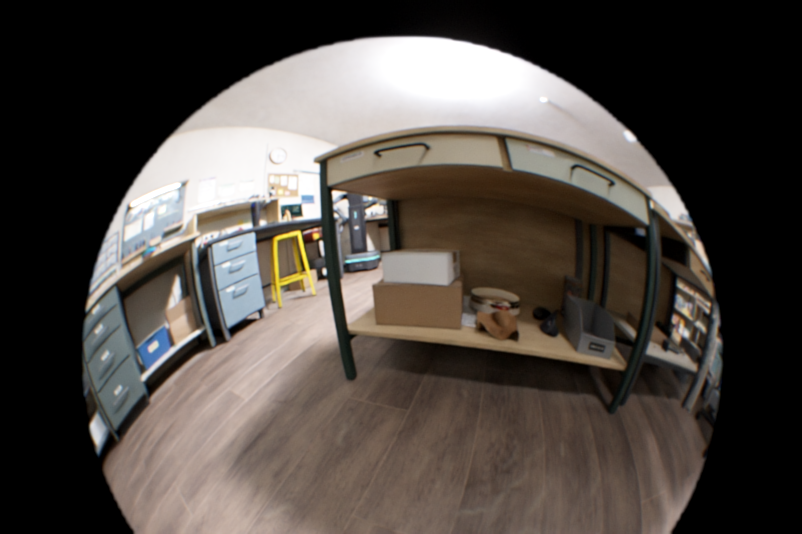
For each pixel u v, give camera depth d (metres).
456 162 0.318
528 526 0.274
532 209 0.650
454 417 0.584
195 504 0.249
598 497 0.248
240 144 0.769
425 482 0.422
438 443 0.514
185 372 0.892
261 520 0.299
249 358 0.963
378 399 0.670
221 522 0.246
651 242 0.154
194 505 0.244
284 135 1.220
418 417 0.596
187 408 0.600
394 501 0.385
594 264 0.592
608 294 0.655
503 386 0.671
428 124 1.690
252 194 1.407
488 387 0.675
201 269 1.020
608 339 0.449
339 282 0.605
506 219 0.731
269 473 0.424
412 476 0.439
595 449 0.373
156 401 0.602
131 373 0.385
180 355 1.127
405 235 0.935
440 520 0.337
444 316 0.635
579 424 0.467
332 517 0.345
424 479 0.429
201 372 0.876
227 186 1.027
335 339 1.050
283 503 0.356
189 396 0.678
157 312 0.792
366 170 0.385
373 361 0.856
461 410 0.604
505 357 0.815
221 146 0.558
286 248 2.240
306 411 0.632
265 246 1.918
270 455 0.476
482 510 0.340
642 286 0.493
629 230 0.287
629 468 0.254
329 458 0.485
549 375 0.687
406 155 0.338
